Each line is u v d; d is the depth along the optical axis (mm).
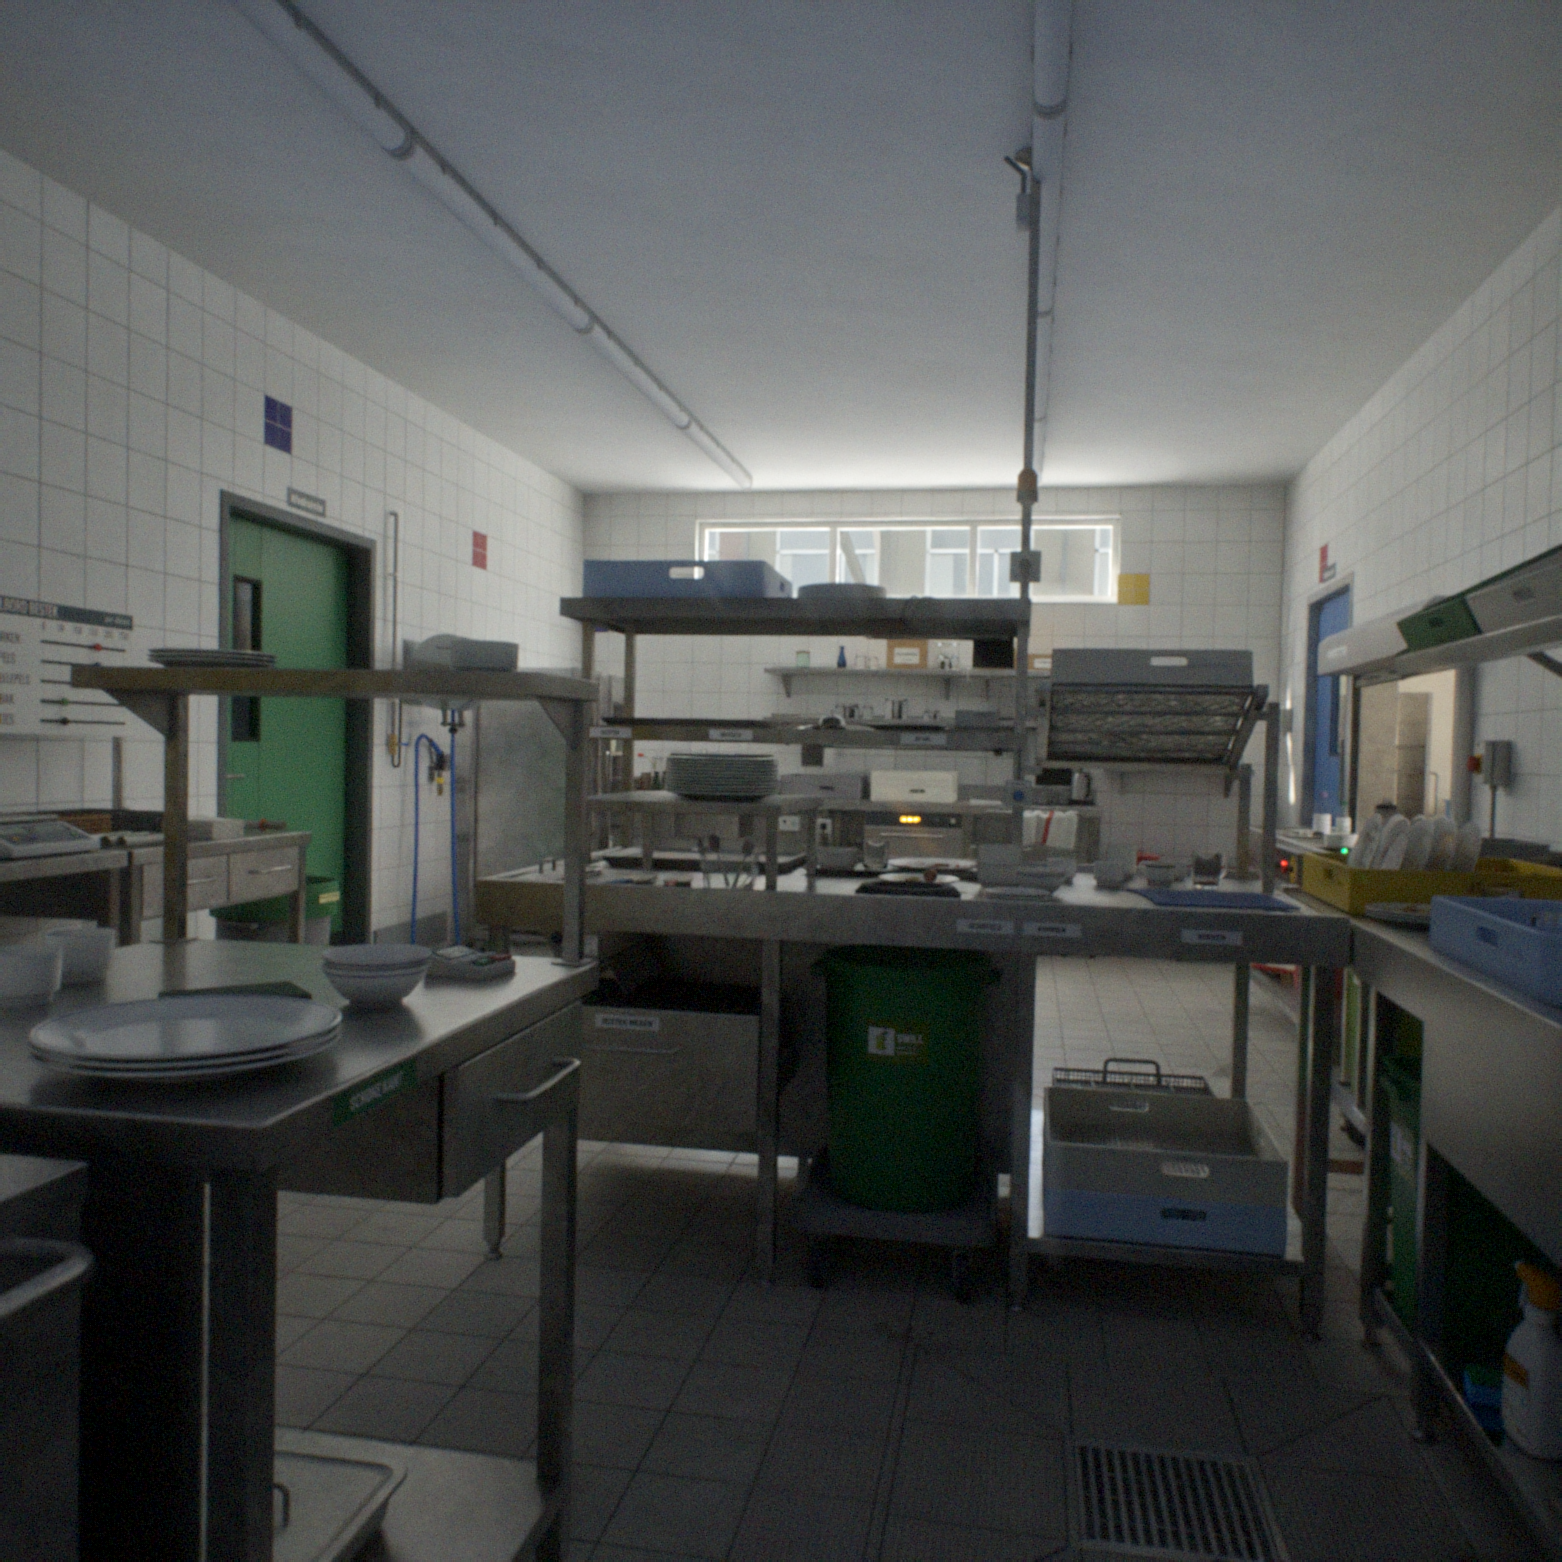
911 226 4255
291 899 4267
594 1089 2939
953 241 4371
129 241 4392
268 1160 1045
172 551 4654
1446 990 2050
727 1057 2880
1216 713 3363
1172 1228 2749
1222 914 2681
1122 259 4495
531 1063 1608
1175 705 3386
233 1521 1068
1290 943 2658
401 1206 3358
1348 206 4024
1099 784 8347
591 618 3587
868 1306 2819
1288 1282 3002
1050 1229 2795
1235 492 8153
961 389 6147
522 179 3968
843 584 3488
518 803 6937
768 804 2912
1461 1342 2290
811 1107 3389
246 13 2946
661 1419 2326
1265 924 2666
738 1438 2268
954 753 8510
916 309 5051
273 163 3897
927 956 3246
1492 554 4459
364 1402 2361
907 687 8556
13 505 3920
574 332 5430
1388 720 6099
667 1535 1984
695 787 2983
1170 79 3295
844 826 8654
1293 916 2656
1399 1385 2517
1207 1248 2747
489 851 6973
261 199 4160
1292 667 7752
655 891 2901
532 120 3591
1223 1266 2721
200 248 4591
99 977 1619
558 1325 1820
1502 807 4299
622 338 5496
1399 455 5621
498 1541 1684
